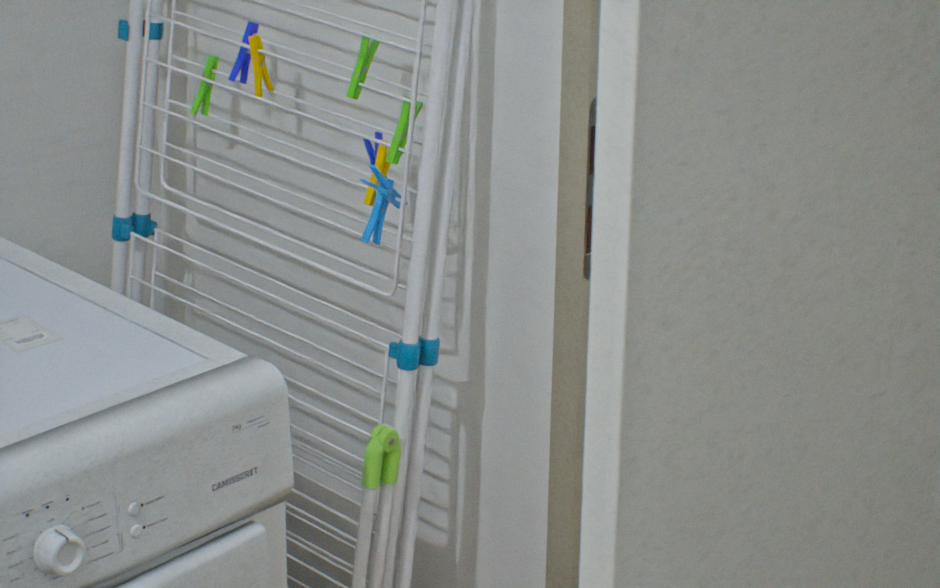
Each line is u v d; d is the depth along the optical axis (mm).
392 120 2734
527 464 2726
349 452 2971
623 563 1345
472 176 2659
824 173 1369
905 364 1496
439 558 2896
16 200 2950
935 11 1400
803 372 1416
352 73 2608
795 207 1359
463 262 2711
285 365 3021
